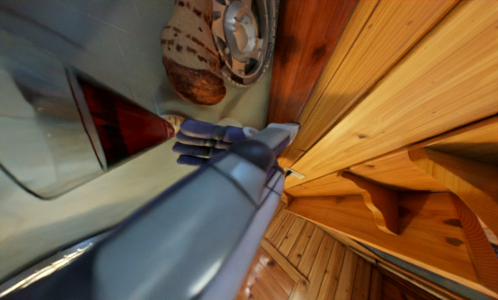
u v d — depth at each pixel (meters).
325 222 0.375
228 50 0.118
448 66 0.103
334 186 0.394
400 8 0.096
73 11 0.057
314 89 0.189
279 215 1.463
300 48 0.147
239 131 0.065
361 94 0.157
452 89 0.110
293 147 0.365
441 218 0.166
